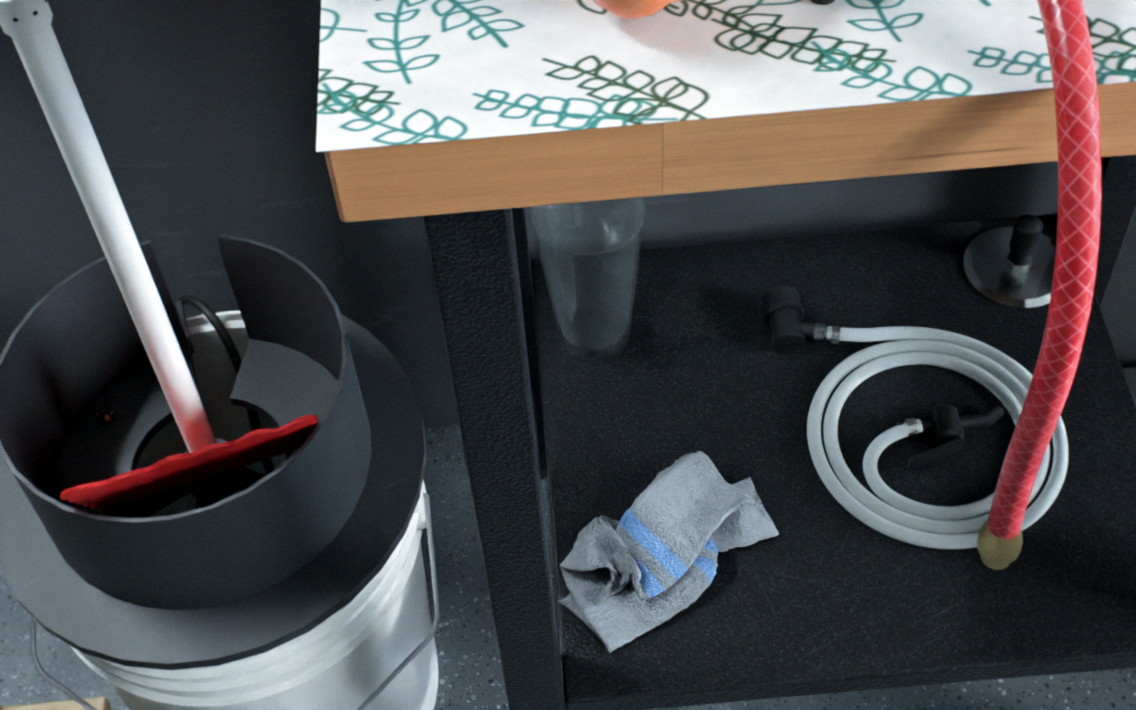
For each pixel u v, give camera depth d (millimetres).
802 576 1162
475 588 1507
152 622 1073
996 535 770
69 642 1072
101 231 937
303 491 1042
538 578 966
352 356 1206
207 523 1002
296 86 1241
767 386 1269
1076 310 626
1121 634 1123
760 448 1232
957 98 613
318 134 611
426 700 1388
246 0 1170
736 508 1172
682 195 1375
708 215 1399
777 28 637
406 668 1291
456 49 638
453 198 635
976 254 1337
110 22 1177
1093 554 1163
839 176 643
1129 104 623
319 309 1122
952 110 618
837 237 1363
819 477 1214
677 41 635
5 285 1400
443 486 1580
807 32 635
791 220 1413
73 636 1070
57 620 1078
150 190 1320
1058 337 637
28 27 809
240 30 1192
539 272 1353
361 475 1122
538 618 1007
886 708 1416
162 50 1202
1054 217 1367
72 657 1482
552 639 1031
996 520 762
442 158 617
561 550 1183
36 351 1107
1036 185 1401
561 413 1261
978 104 616
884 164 639
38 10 807
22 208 1325
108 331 1167
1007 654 1117
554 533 1193
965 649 1121
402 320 1482
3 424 1050
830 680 1112
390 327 1489
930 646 1123
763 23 639
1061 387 659
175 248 1379
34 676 1472
